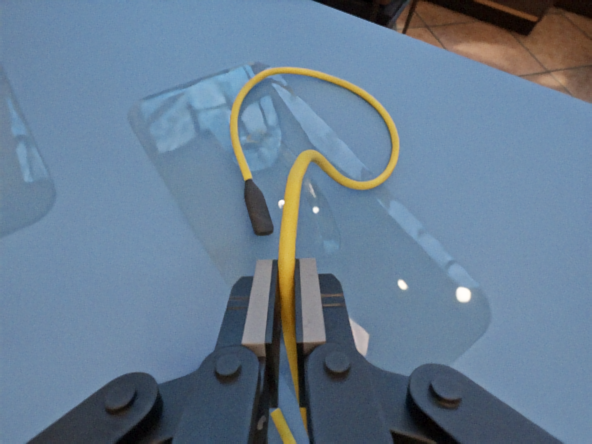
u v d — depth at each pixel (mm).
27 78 243
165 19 292
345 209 209
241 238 194
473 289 190
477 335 177
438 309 182
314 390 56
